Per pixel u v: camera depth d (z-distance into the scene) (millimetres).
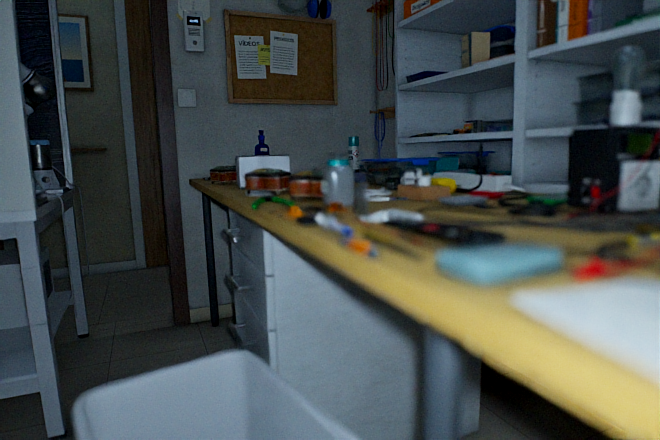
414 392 1193
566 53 1008
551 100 1118
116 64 3094
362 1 2374
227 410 797
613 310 291
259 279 1037
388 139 2404
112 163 3173
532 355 257
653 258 424
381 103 2439
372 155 2528
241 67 2151
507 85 1523
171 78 2036
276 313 997
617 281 356
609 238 523
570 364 233
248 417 793
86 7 2969
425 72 1481
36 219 1194
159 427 726
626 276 369
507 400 1470
